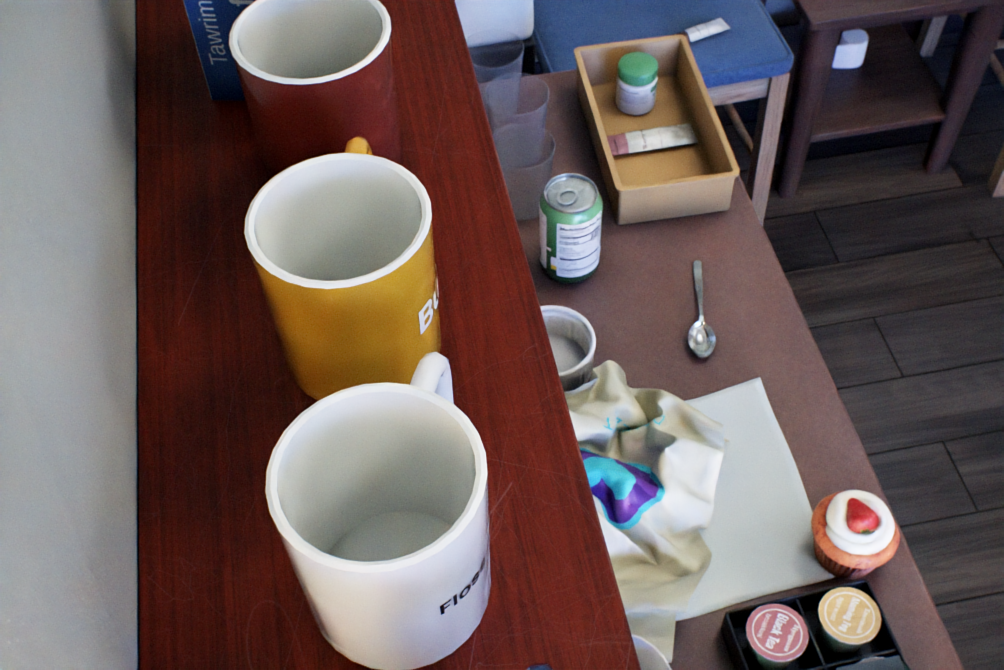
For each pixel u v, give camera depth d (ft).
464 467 1.518
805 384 3.926
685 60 4.713
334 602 1.424
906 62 8.565
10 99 1.460
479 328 1.936
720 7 7.347
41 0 1.703
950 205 8.444
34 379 1.364
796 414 3.854
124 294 1.922
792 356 3.999
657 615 3.418
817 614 3.417
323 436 1.507
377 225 1.845
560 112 4.786
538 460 1.777
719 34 7.214
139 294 2.004
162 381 1.888
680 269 4.252
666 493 3.462
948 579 6.670
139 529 1.726
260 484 1.765
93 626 1.430
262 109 1.930
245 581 1.668
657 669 3.084
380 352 1.726
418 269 1.661
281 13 2.024
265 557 1.690
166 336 1.945
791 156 8.188
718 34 7.214
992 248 8.191
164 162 2.200
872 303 7.913
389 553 1.666
